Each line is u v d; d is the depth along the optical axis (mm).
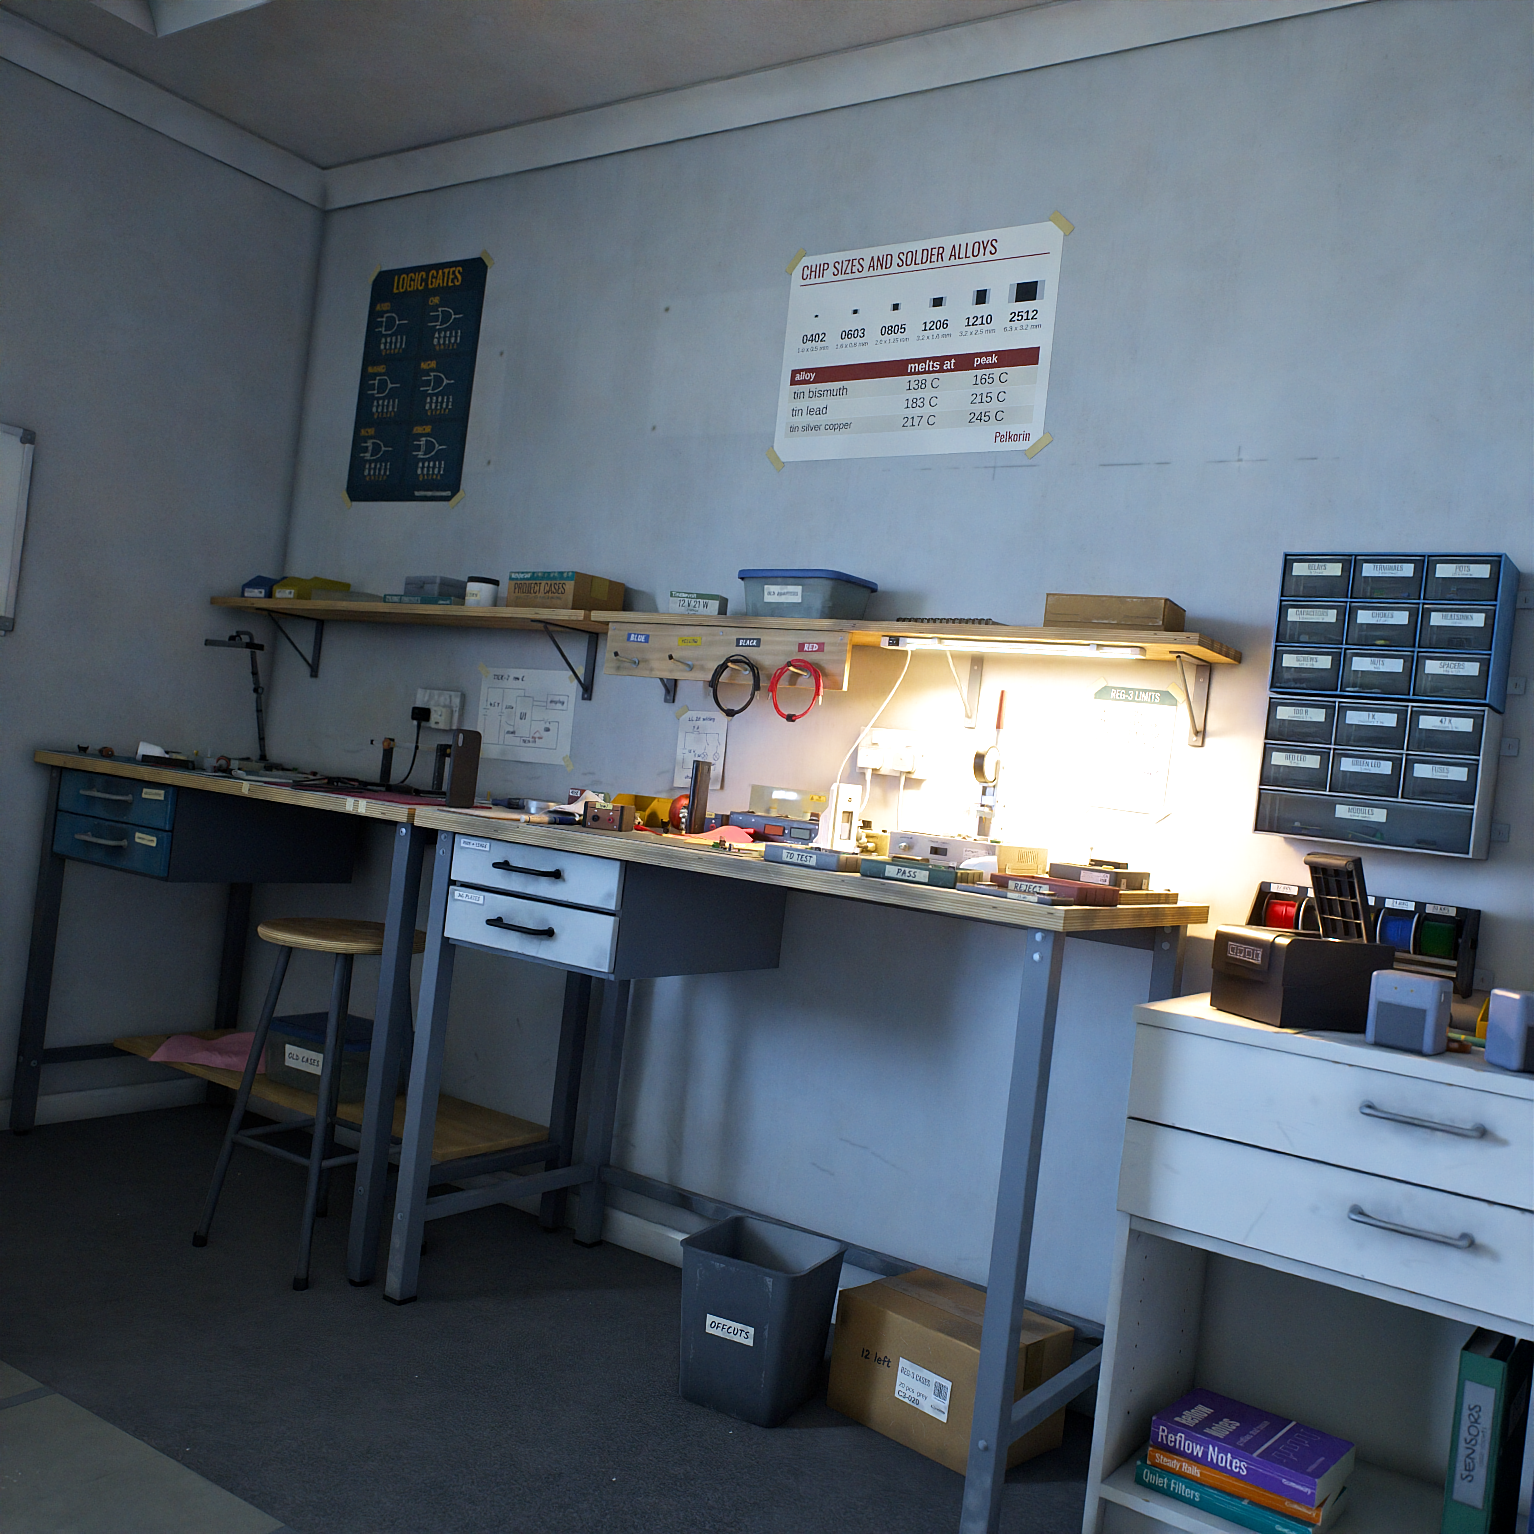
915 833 2340
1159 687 2469
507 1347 2447
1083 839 2527
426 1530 1852
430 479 3538
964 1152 2612
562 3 2788
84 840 3221
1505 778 2160
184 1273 2609
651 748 3088
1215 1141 1933
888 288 2832
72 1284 2503
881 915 2743
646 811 2889
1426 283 2271
